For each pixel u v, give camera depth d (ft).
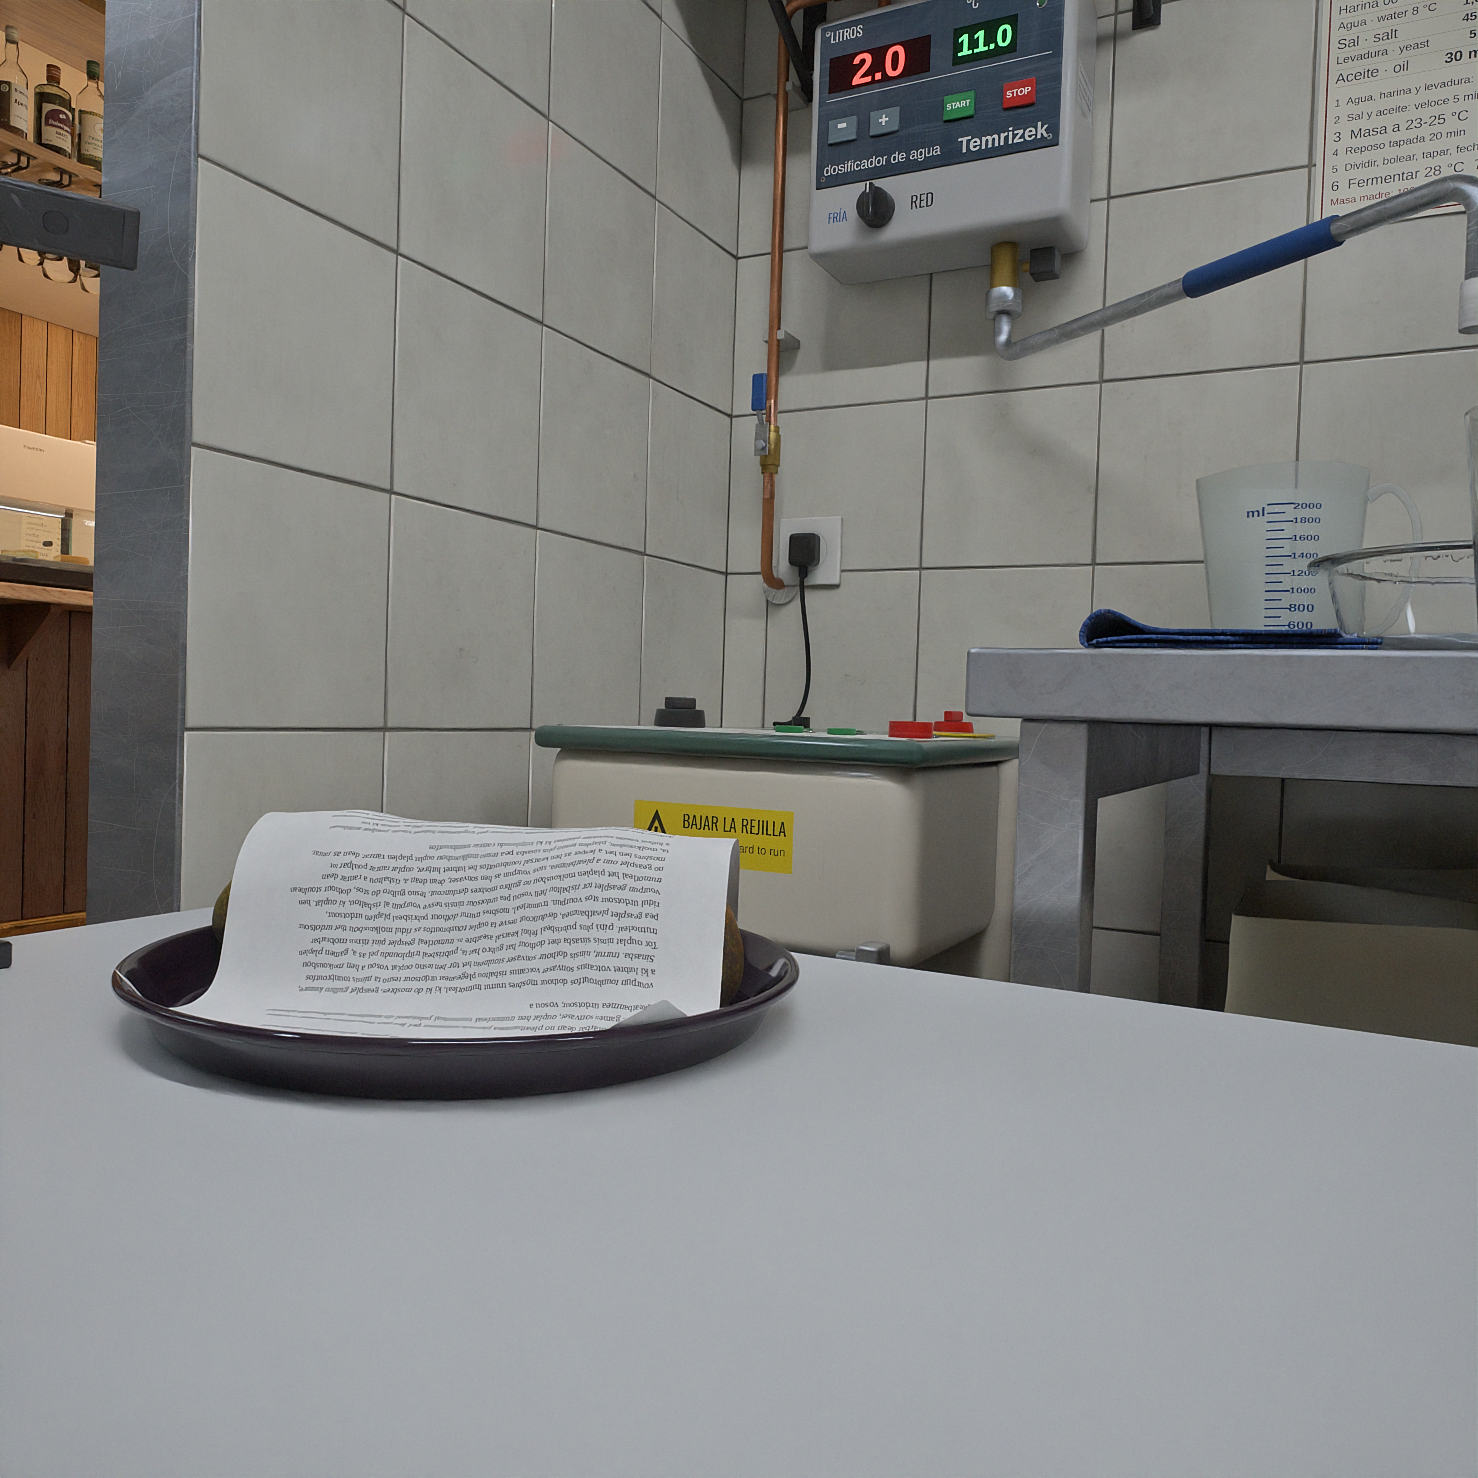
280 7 2.979
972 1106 1.306
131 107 2.874
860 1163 1.129
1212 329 4.231
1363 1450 0.705
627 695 4.493
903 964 3.054
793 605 4.988
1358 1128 1.277
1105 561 4.404
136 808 2.877
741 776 3.224
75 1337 0.781
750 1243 0.952
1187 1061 1.509
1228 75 4.204
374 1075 1.242
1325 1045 1.608
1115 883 4.393
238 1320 0.809
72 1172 1.046
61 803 11.301
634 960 1.512
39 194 1.768
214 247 2.840
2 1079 1.287
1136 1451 0.697
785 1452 0.685
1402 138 3.948
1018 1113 1.288
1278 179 4.130
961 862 3.363
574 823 3.473
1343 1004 2.336
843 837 3.084
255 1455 0.666
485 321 3.702
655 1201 1.026
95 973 1.779
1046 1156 1.164
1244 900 2.751
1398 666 1.943
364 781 3.333
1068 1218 1.020
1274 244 3.299
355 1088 1.253
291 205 3.033
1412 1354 0.816
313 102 3.081
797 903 3.145
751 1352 0.790
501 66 3.720
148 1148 1.107
